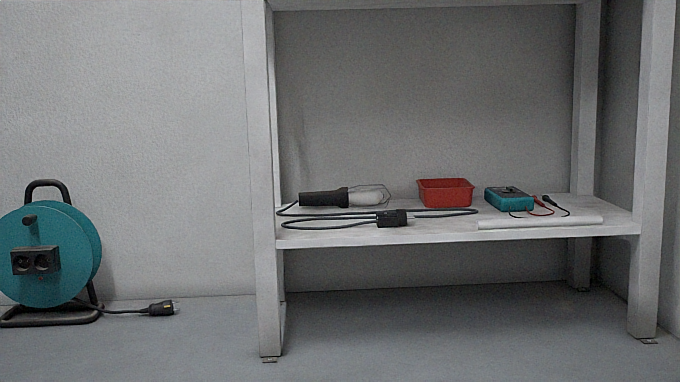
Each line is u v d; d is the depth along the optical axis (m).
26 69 1.668
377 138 1.744
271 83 1.626
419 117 1.740
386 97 1.727
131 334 1.544
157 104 1.700
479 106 1.743
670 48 1.320
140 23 1.662
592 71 1.662
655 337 1.442
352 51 1.701
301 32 1.686
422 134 1.749
